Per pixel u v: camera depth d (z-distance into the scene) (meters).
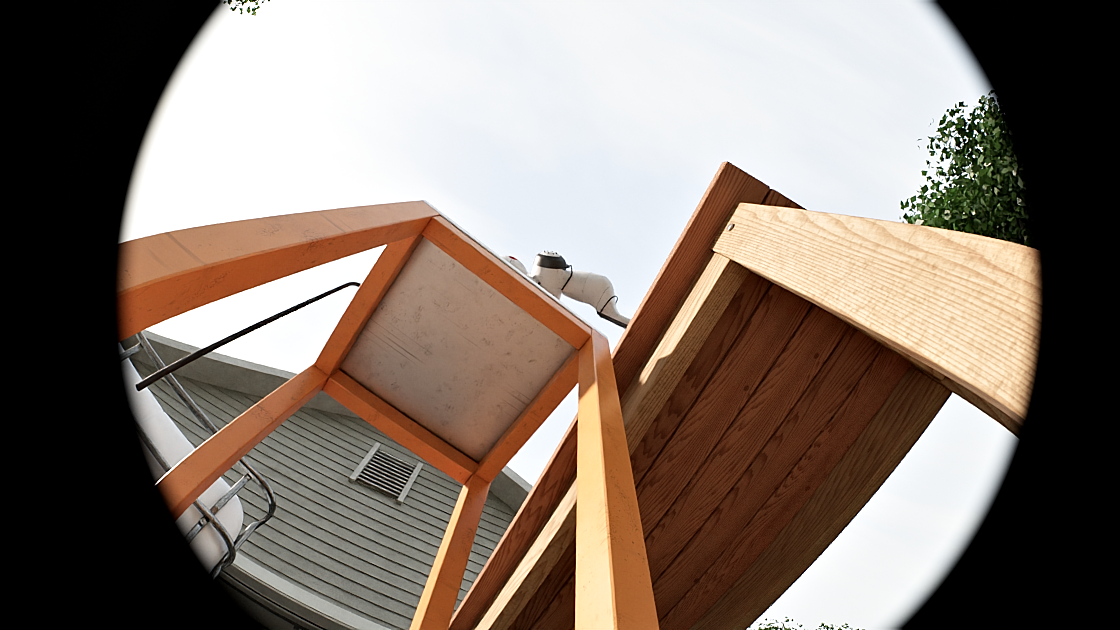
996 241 0.209
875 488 0.710
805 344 0.726
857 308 0.307
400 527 3.841
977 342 0.199
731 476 0.802
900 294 0.271
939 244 0.254
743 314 0.711
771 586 0.785
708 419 0.767
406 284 0.667
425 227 0.607
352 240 0.396
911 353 0.271
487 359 0.702
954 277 0.232
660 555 0.860
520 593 0.779
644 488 0.810
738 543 0.852
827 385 0.748
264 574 2.707
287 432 4.123
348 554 3.316
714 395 0.753
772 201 0.659
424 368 0.707
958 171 6.264
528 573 0.763
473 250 0.615
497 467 0.719
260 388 4.295
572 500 0.736
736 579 0.884
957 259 0.235
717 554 0.861
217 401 3.927
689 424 0.770
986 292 0.205
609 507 0.297
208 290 0.229
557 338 0.691
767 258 0.480
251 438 0.485
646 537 0.854
